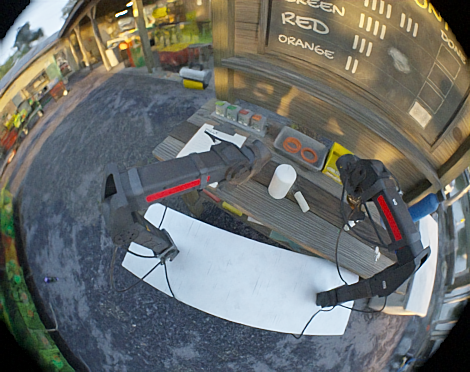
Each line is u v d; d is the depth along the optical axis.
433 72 0.146
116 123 2.090
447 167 0.263
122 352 0.673
